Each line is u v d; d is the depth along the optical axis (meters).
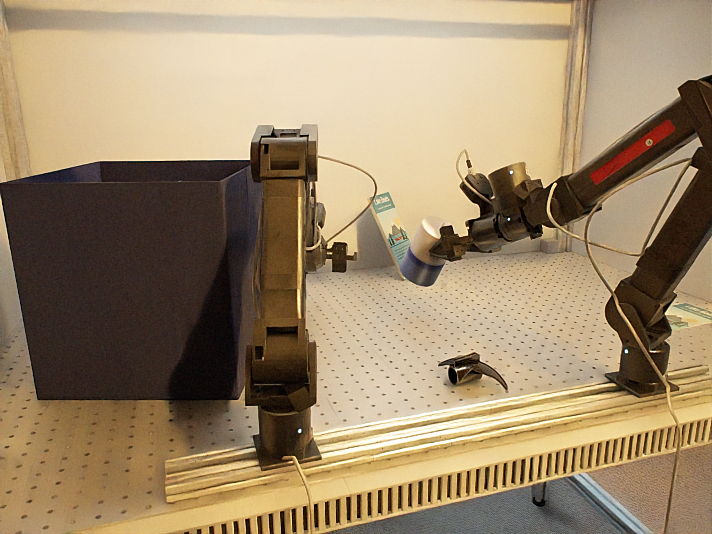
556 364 0.955
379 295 1.310
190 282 0.806
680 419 0.793
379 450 0.701
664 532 0.784
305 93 1.357
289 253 0.704
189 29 1.249
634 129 0.760
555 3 1.486
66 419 0.807
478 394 0.861
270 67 1.319
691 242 0.733
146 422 0.797
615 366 0.945
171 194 0.773
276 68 1.323
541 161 1.593
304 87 1.353
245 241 0.908
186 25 1.245
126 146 1.271
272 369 0.656
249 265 0.937
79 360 0.842
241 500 0.643
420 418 0.759
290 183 0.736
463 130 1.500
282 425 0.653
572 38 1.509
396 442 0.707
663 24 1.280
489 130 1.522
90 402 0.853
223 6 1.257
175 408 0.833
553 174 1.616
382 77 1.401
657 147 0.740
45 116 1.210
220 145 1.330
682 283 1.297
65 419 0.808
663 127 0.731
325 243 1.047
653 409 0.814
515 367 0.946
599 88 1.486
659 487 1.947
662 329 0.835
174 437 0.761
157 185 0.770
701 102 0.680
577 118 1.554
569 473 0.747
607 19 1.437
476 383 0.895
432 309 1.213
